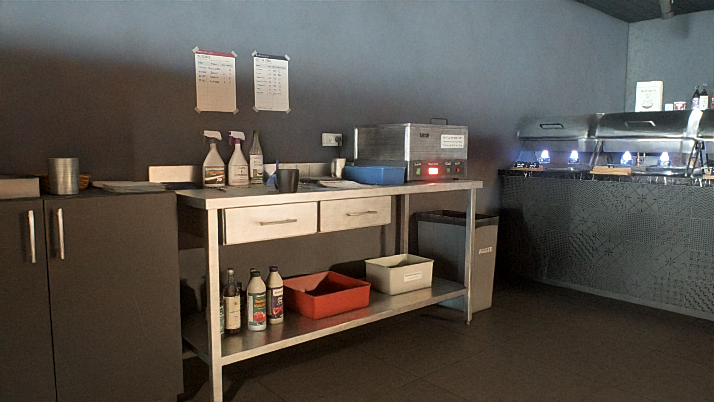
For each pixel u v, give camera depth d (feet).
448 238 10.913
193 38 7.947
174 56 7.777
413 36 11.144
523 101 14.215
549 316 10.520
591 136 12.583
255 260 9.016
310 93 9.488
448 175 9.474
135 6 7.341
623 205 11.293
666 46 17.511
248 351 6.749
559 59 15.330
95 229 5.737
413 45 11.167
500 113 13.533
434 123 11.833
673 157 17.291
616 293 11.723
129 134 7.443
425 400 6.991
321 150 9.765
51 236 5.450
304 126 9.462
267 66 8.844
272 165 8.997
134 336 6.122
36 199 5.374
